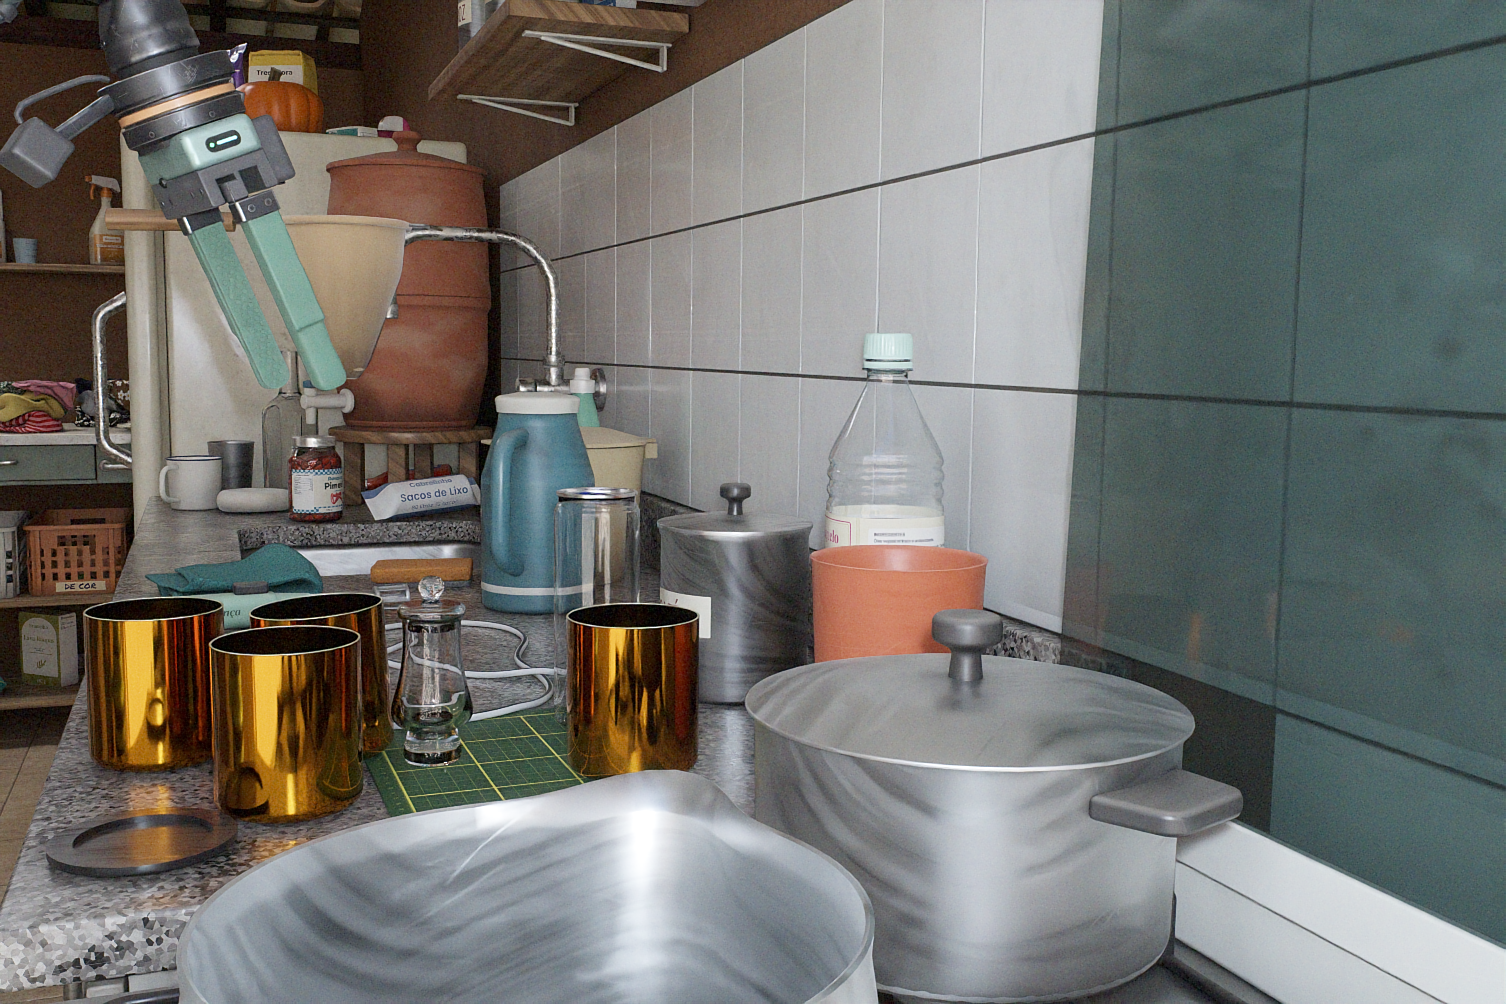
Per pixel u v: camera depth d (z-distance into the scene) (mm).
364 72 4552
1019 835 515
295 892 308
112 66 728
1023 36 902
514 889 346
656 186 1640
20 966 622
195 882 675
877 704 560
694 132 1508
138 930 639
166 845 713
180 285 2376
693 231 1521
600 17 1496
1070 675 610
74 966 631
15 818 3355
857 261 1141
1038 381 897
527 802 344
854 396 1154
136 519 2396
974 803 514
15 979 622
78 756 877
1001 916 519
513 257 2408
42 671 4097
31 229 4283
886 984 532
